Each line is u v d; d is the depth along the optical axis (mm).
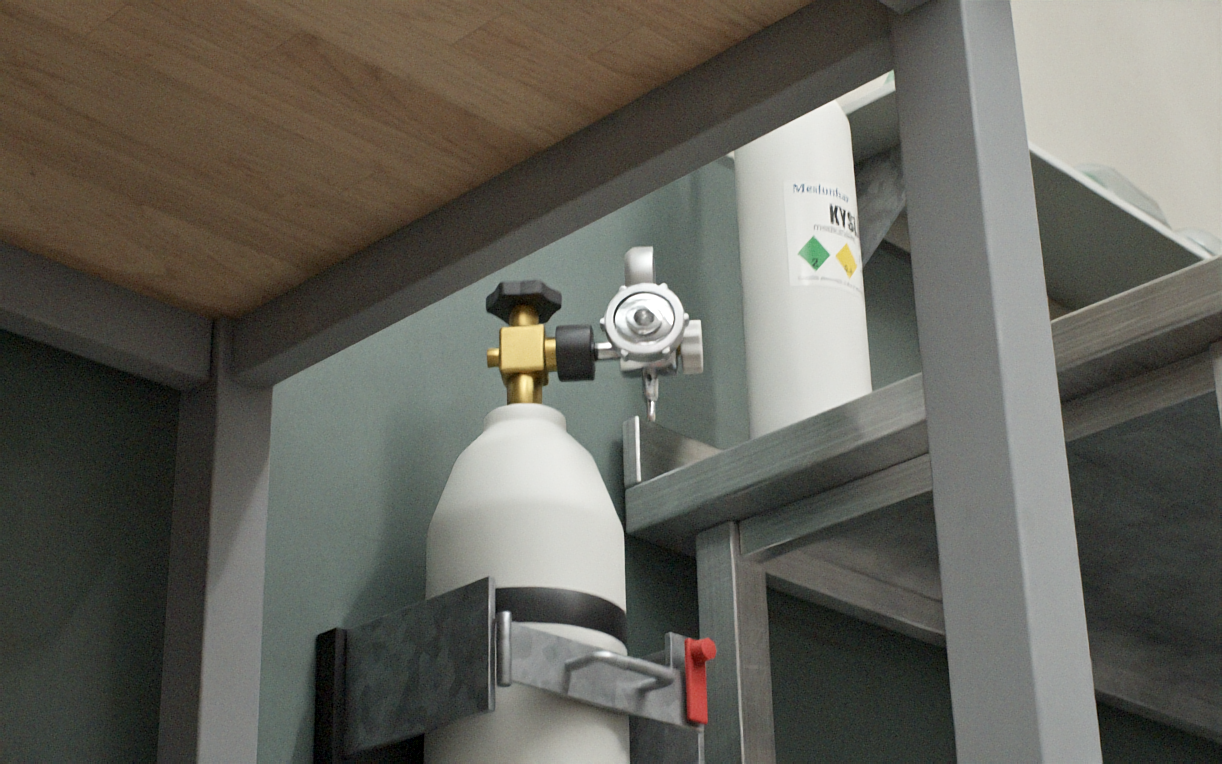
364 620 1548
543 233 1260
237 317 1445
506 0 1127
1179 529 1783
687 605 1809
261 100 1207
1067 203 2233
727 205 2033
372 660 1473
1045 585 929
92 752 1350
